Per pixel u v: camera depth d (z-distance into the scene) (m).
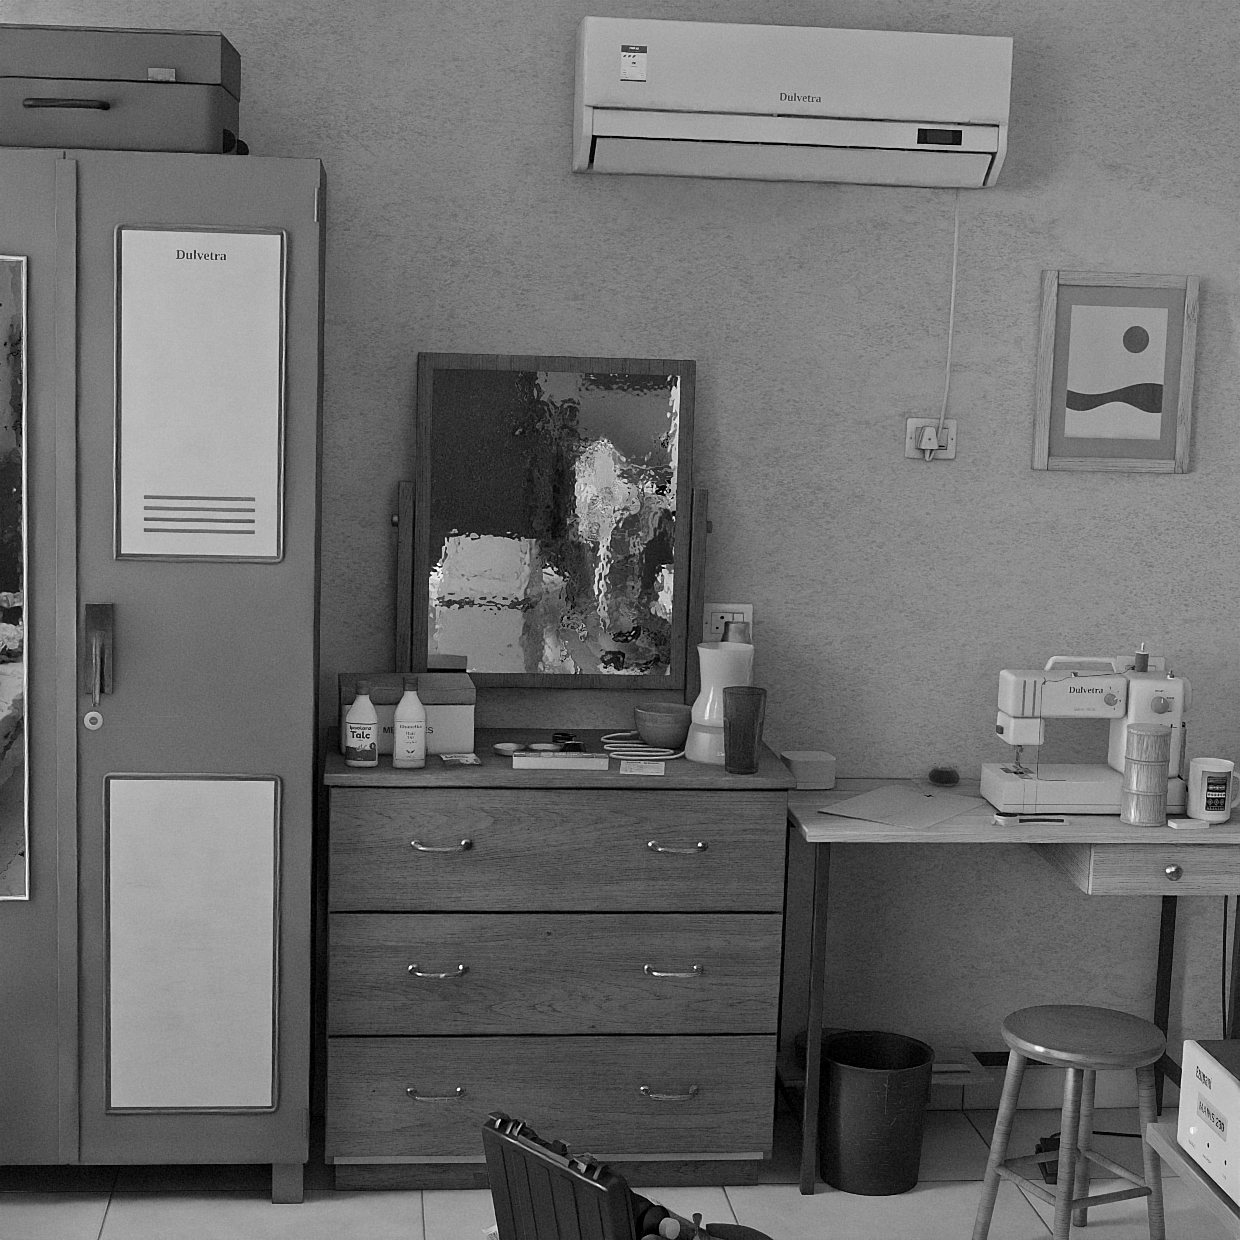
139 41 3.946
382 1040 4.234
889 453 4.657
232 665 4.063
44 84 3.943
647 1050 4.297
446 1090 4.262
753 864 4.267
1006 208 4.611
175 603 4.035
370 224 4.469
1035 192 4.613
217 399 3.989
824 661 4.705
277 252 3.965
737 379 4.598
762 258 4.569
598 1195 3.625
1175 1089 4.931
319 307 4.034
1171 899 4.810
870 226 4.584
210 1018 4.150
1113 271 4.656
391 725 4.312
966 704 4.754
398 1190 4.337
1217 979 4.911
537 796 4.200
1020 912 4.835
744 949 4.290
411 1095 4.231
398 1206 4.260
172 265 3.947
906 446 4.651
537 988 4.254
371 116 4.439
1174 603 4.775
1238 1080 2.364
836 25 4.518
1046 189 4.615
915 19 4.534
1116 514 4.732
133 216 3.929
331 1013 4.215
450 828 4.190
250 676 4.069
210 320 3.968
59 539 3.990
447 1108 4.268
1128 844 4.333
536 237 4.510
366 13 4.410
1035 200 4.616
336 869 4.176
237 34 4.387
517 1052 4.268
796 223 4.566
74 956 4.101
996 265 4.626
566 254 4.522
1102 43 4.585
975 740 4.768
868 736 4.740
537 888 4.226
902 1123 4.363
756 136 4.327
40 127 3.953
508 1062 4.268
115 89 3.954
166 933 4.117
